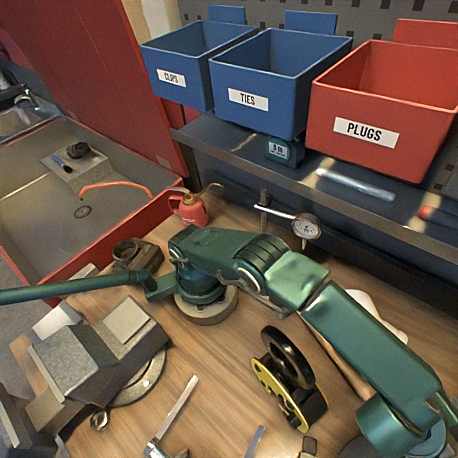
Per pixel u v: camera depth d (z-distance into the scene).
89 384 0.453
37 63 1.163
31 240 1.161
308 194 0.493
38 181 1.432
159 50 0.456
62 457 1.258
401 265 0.616
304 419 0.413
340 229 0.703
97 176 1.358
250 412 0.530
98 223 1.182
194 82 0.448
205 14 0.535
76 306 0.720
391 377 0.259
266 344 0.418
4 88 1.812
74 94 1.132
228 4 0.492
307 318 0.288
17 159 1.338
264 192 0.573
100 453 0.515
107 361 0.479
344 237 0.681
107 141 1.227
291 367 0.406
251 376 0.570
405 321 0.606
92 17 0.668
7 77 1.856
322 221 0.728
